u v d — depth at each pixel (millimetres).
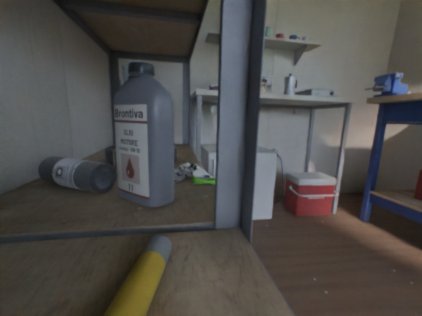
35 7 527
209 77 1862
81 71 775
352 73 2097
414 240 1424
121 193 390
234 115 274
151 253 196
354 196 2241
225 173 286
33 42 514
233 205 297
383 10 2033
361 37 2044
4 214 321
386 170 2168
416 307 907
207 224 313
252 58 258
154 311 167
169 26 798
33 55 513
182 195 422
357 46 2054
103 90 1020
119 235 272
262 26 229
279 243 1335
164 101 333
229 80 265
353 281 1034
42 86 544
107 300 176
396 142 2072
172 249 247
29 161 492
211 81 1872
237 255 240
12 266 213
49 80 575
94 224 298
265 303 177
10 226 287
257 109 245
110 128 1131
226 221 300
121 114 355
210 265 222
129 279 165
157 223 307
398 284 1028
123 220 312
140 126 335
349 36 2021
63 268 211
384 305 907
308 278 1042
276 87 1986
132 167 359
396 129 2072
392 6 2042
